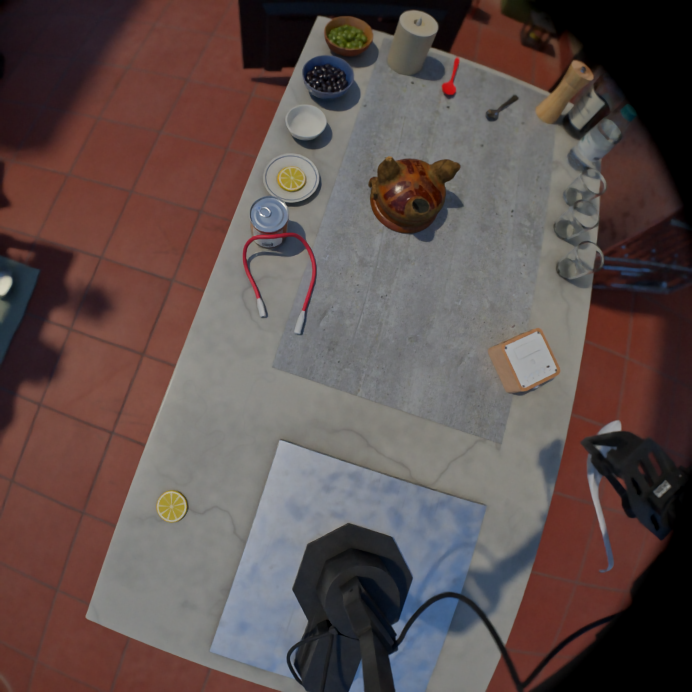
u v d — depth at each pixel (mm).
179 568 696
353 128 843
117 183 1664
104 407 1503
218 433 736
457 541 683
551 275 782
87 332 1554
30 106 1750
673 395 1480
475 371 748
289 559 683
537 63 1776
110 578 693
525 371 699
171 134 1704
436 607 664
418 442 729
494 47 1789
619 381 1494
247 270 780
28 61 1805
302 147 835
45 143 1709
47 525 1430
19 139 1717
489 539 697
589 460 426
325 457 712
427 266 785
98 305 1572
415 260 787
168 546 703
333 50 851
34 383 1522
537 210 805
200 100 1732
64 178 1674
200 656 668
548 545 1392
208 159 1677
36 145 1708
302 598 663
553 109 805
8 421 1497
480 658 658
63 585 1391
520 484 713
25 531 1426
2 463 1470
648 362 1506
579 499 1420
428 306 771
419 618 661
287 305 776
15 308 1566
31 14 1879
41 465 1468
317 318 769
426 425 734
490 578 684
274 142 838
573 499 1420
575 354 753
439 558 679
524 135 838
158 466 727
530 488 711
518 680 267
